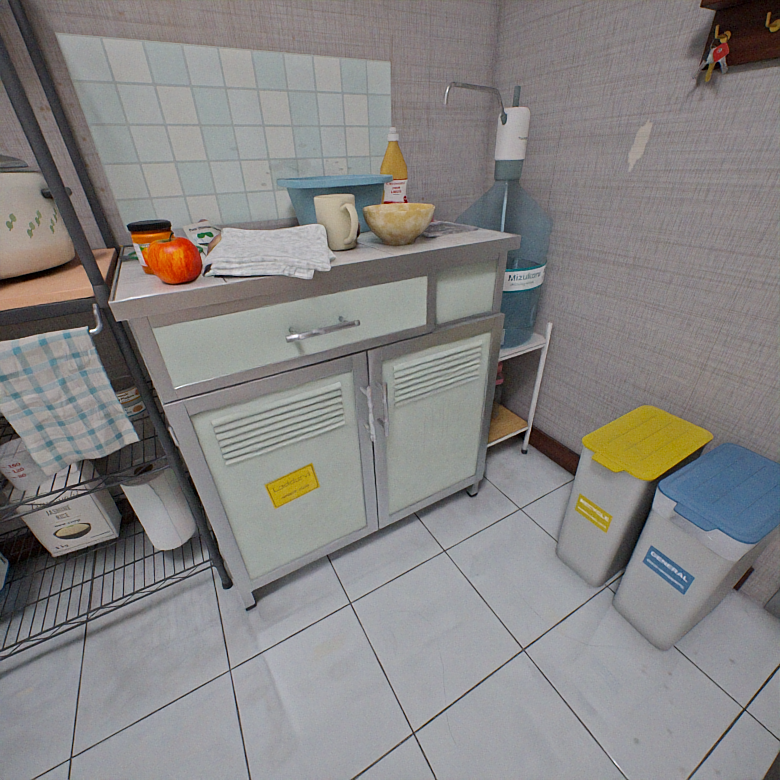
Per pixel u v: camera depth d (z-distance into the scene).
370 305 0.736
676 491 0.730
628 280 1.001
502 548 1.101
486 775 0.701
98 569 1.091
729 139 0.757
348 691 0.819
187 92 0.855
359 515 1.005
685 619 0.785
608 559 0.922
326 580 1.037
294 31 0.900
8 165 0.600
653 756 0.714
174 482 0.947
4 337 0.888
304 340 0.700
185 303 0.571
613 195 0.974
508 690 0.810
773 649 0.857
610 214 0.994
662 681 0.814
